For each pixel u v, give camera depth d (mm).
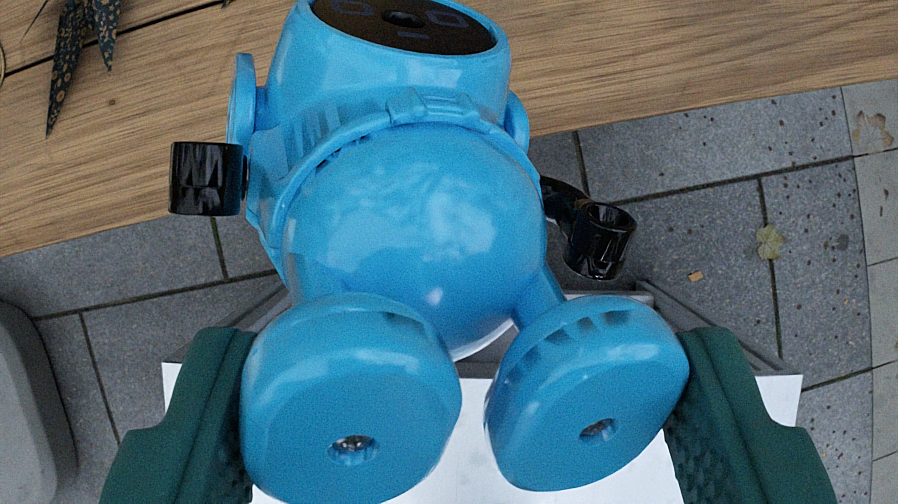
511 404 103
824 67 386
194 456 90
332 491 100
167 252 1174
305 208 119
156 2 393
